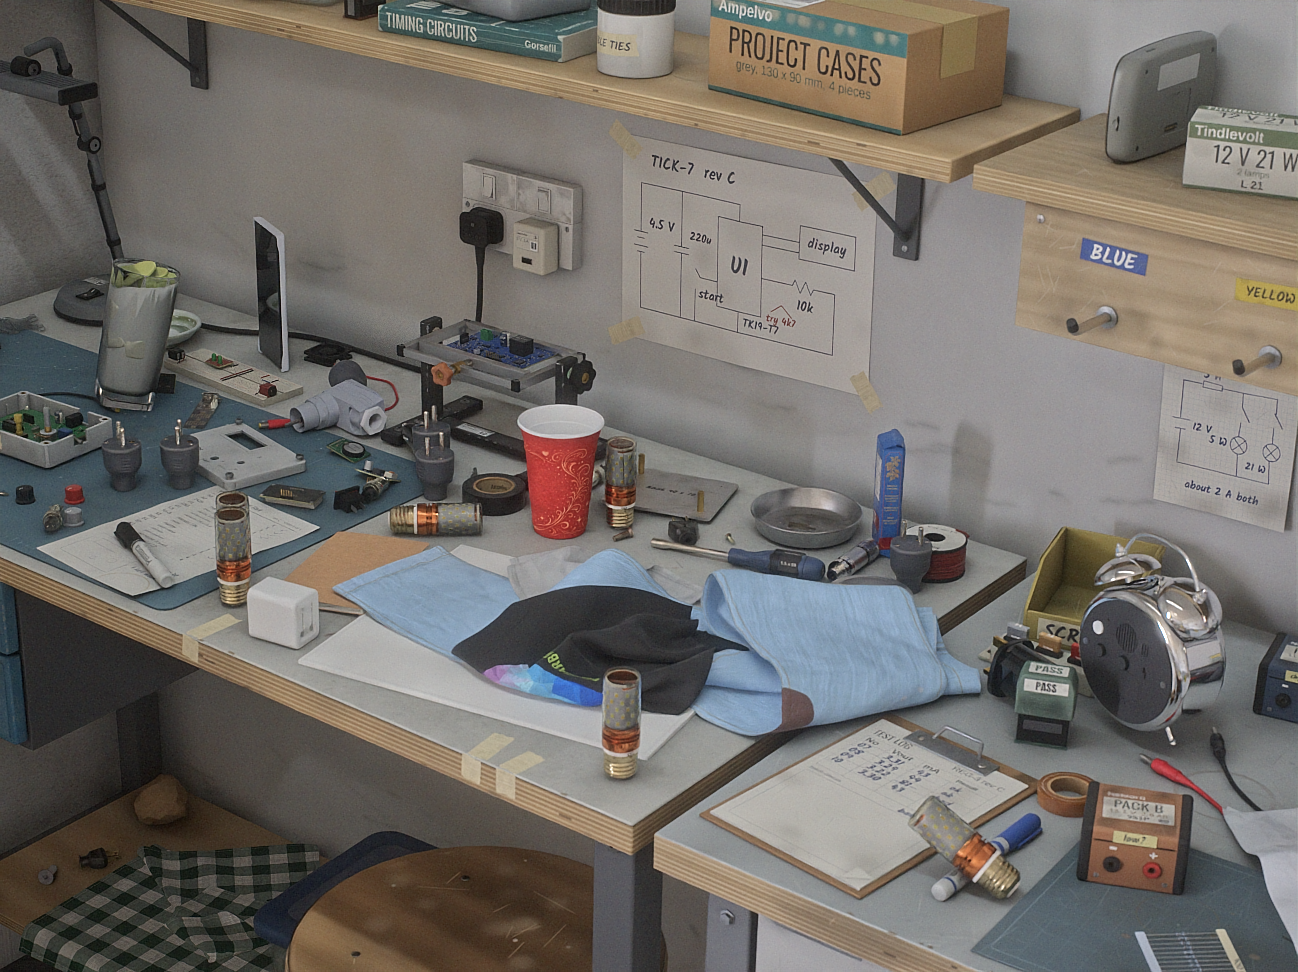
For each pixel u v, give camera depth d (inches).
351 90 101.06
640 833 69.52
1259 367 68.76
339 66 101.06
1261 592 81.90
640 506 88.95
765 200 89.47
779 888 66.21
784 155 88.43
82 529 86.47
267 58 103.57
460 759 72.74
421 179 100.18
